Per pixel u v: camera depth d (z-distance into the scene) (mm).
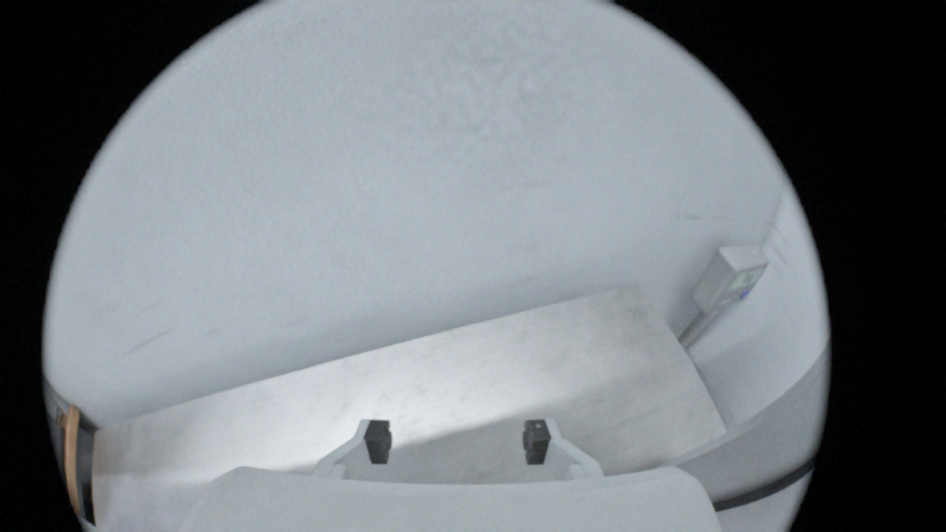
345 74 170
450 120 226
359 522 84
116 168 129
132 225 195
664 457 278
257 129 186
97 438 381
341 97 187
